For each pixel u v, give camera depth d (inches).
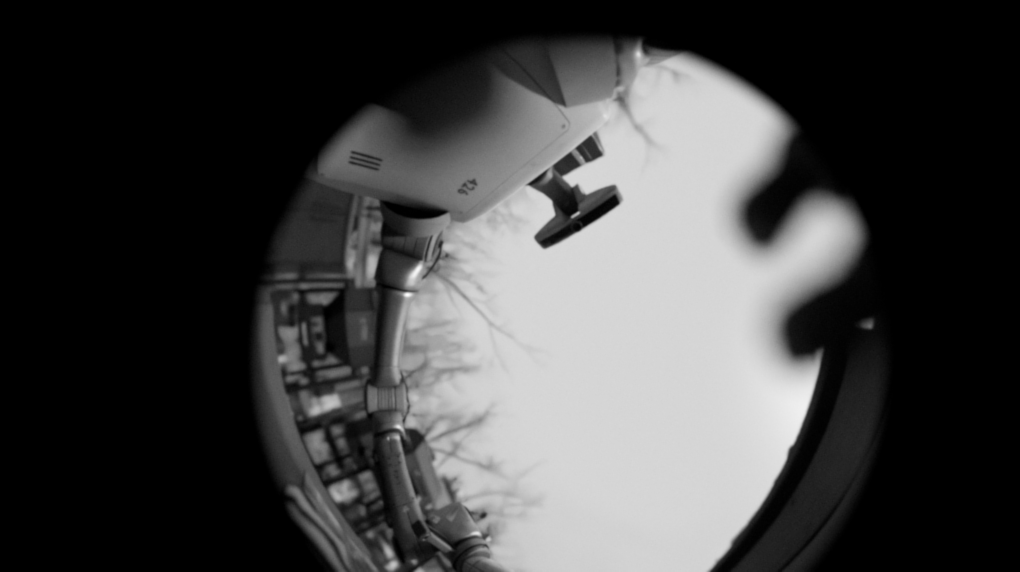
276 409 2.30
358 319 31.36
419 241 10.38
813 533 6.06
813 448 10.57
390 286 10.47
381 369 12.31
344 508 32.08
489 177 7.30
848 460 5.76
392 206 8.30
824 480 7.44
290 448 2.54
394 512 7.97
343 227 26.65
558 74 2.94
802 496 9.20
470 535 8.86
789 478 11.87
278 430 2.15
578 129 5.80
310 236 20.33
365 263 50.50
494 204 9.53
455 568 7.29
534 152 6.47
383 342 11.87
